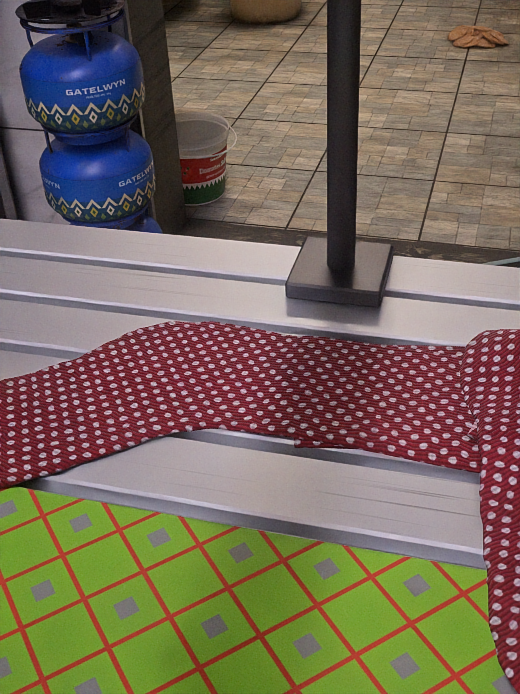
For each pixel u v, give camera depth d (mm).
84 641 341
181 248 590
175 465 421
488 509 383
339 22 444
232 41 3377
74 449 429
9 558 377
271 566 367
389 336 499
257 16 3519
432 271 552
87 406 455
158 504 408
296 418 436
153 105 1896
